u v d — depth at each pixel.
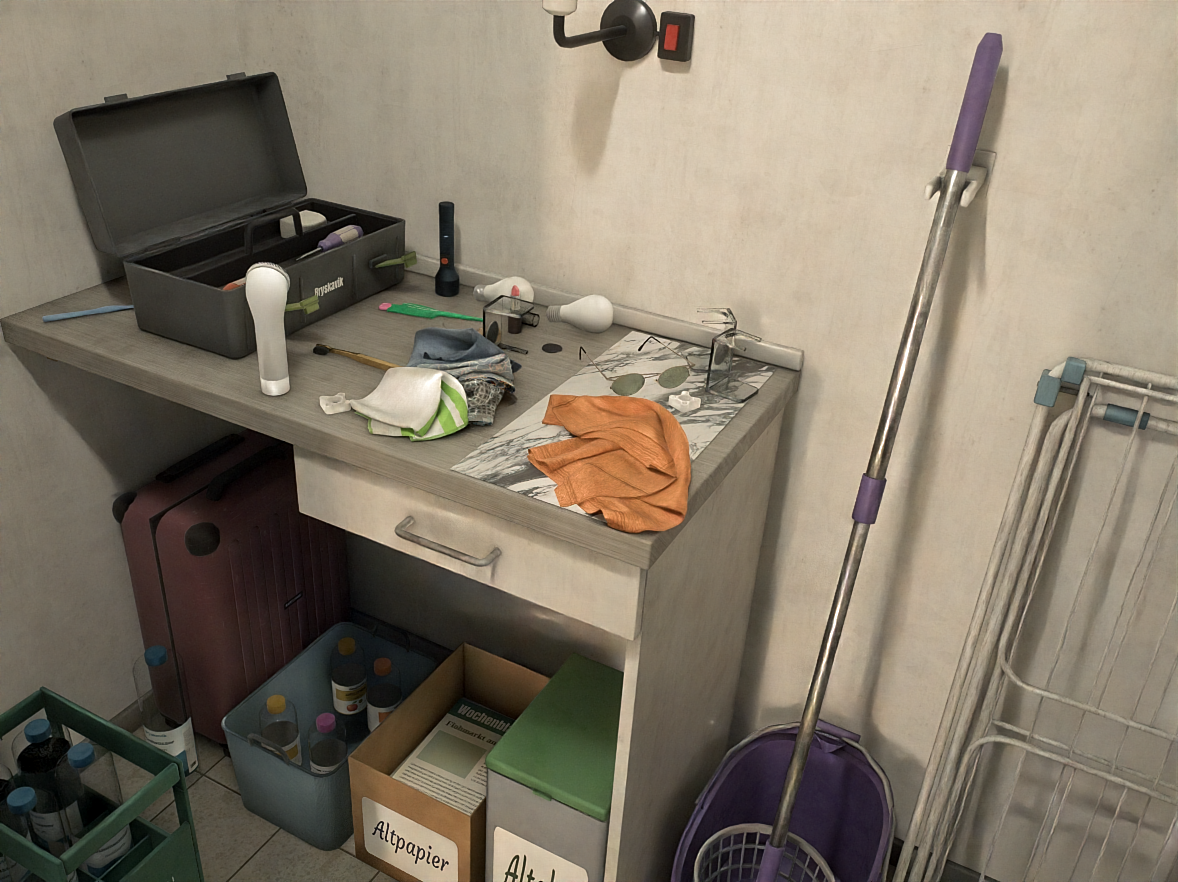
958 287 1.378
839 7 1.305
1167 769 1.520
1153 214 1.235
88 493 1.760
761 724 1.855
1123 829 1.595
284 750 1.796
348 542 2.191
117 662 1.927
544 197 1.621
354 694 1.942
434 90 1.635
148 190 1.563
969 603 1.561
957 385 1.433
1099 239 1.274
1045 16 1.204
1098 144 1.232
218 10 1.725
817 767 1.752
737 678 1.801
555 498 1.180
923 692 1.665
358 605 2.262
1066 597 1.484
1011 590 1.454
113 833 1.441
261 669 1.901
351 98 1.717
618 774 1.338
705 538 1.356
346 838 1.800
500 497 1.194
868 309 1.448
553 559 1.211
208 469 1.849
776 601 1.728
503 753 1.504
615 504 1.150
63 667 1.815
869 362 1.479
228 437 1.926
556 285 1.677
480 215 1.691
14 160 1.480
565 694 1.617
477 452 1.261
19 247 1.524
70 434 1.694
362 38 1.659
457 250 1.742
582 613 1.225
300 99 1.768
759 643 1.782
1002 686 1.475
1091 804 1.604
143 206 1.557
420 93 1.650
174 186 1.603
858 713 1.743
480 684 1.946
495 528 1.235
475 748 1.842
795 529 1.653
